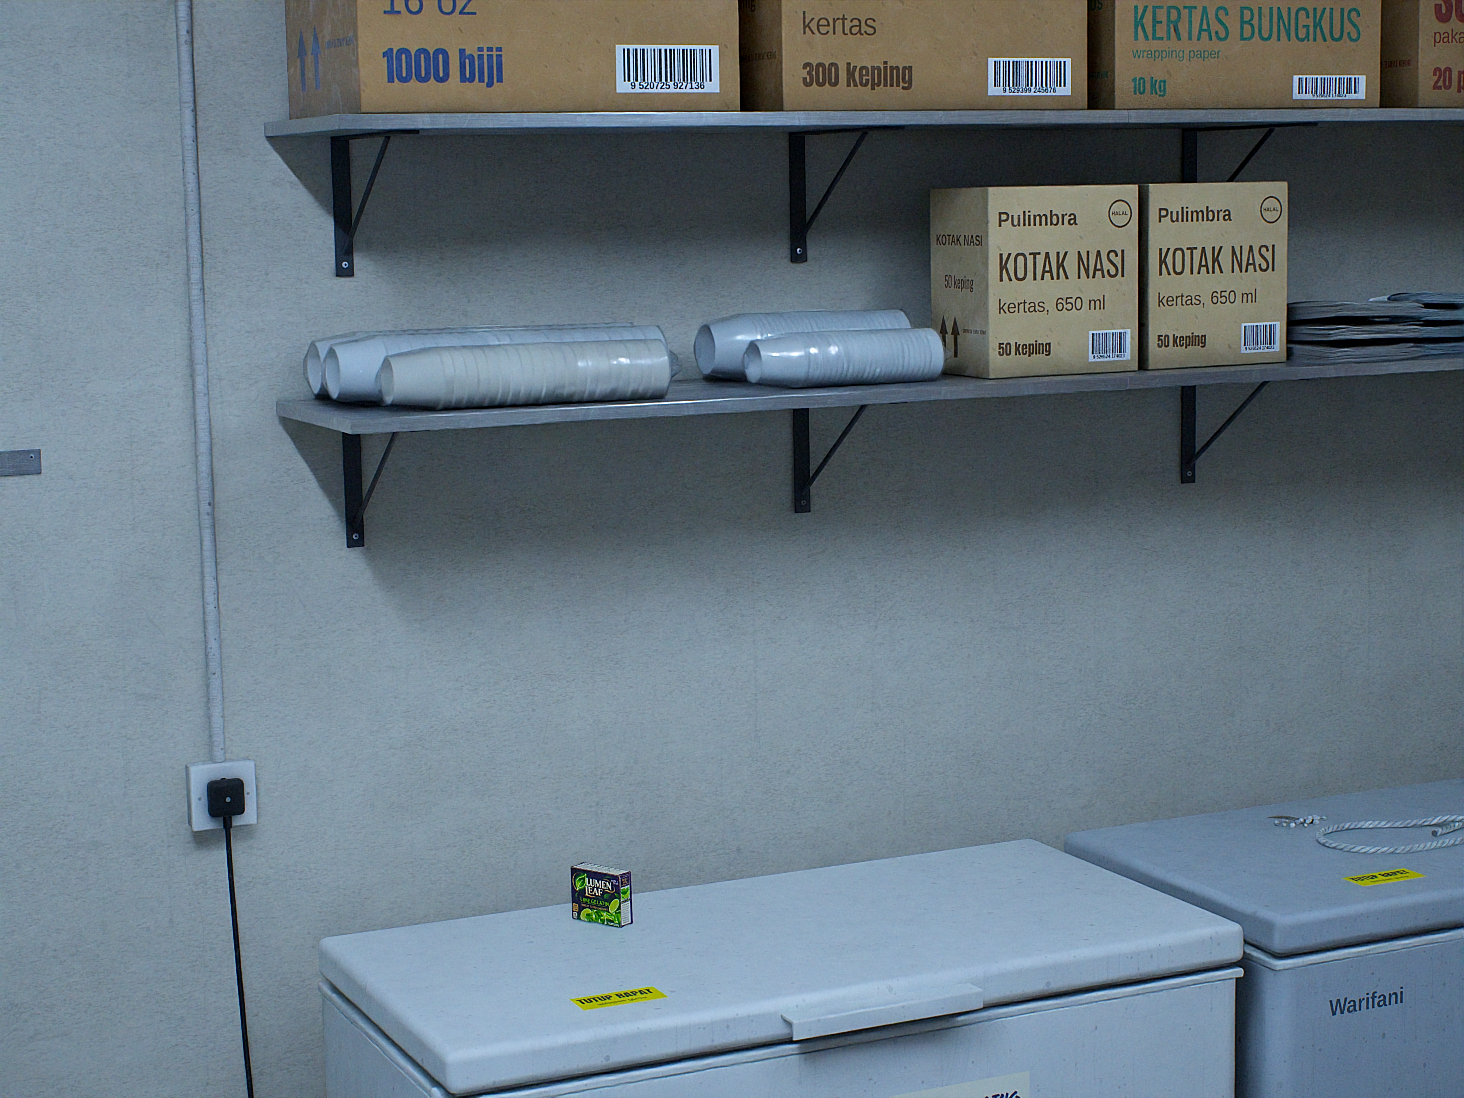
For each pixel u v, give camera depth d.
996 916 3.466
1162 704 4.069
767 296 3.701
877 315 3.654
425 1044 3.027
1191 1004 3.394
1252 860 3.727
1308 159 4.067
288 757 3.481
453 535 3.544
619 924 3.442
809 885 3.639
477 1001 3.144
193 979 3.461
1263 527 4.112
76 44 3.258
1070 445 3.943
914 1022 3.229
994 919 3.453
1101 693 4.019
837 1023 3.126
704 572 3.709
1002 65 3.455
